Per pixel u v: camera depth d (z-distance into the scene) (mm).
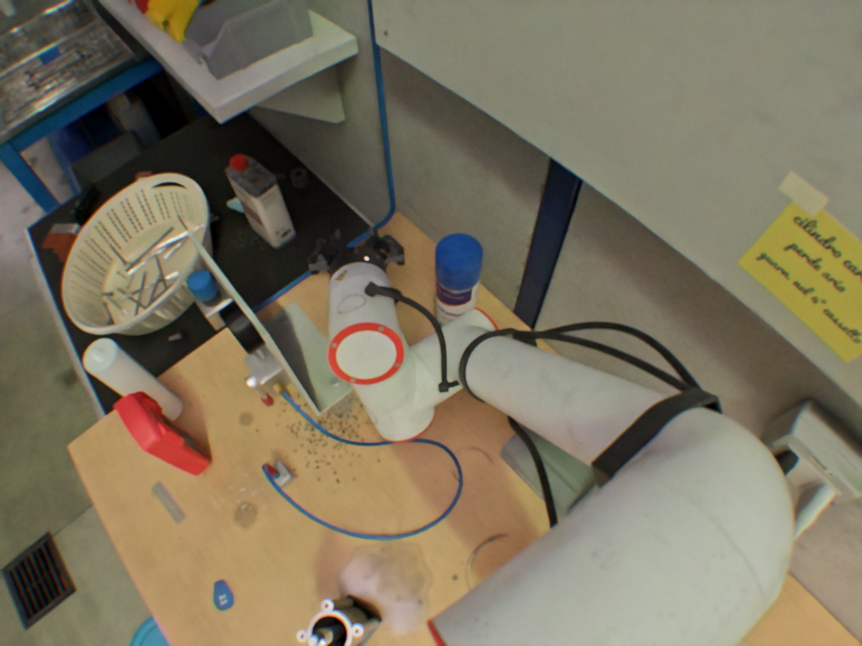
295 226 1112
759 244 351
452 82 523
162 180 1055
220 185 1183
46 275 1064
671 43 308
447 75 521
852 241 286
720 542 215
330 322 531
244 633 611
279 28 642
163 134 2118
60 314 1010
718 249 386
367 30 660
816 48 235
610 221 536
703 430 278
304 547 668
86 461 723
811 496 422
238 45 618
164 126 2147
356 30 681
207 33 668
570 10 353
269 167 1208
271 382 647
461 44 473
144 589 633
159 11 725
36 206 2208
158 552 660
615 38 340
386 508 695
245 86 630
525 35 404
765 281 365
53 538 1456
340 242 704
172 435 591
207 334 981
